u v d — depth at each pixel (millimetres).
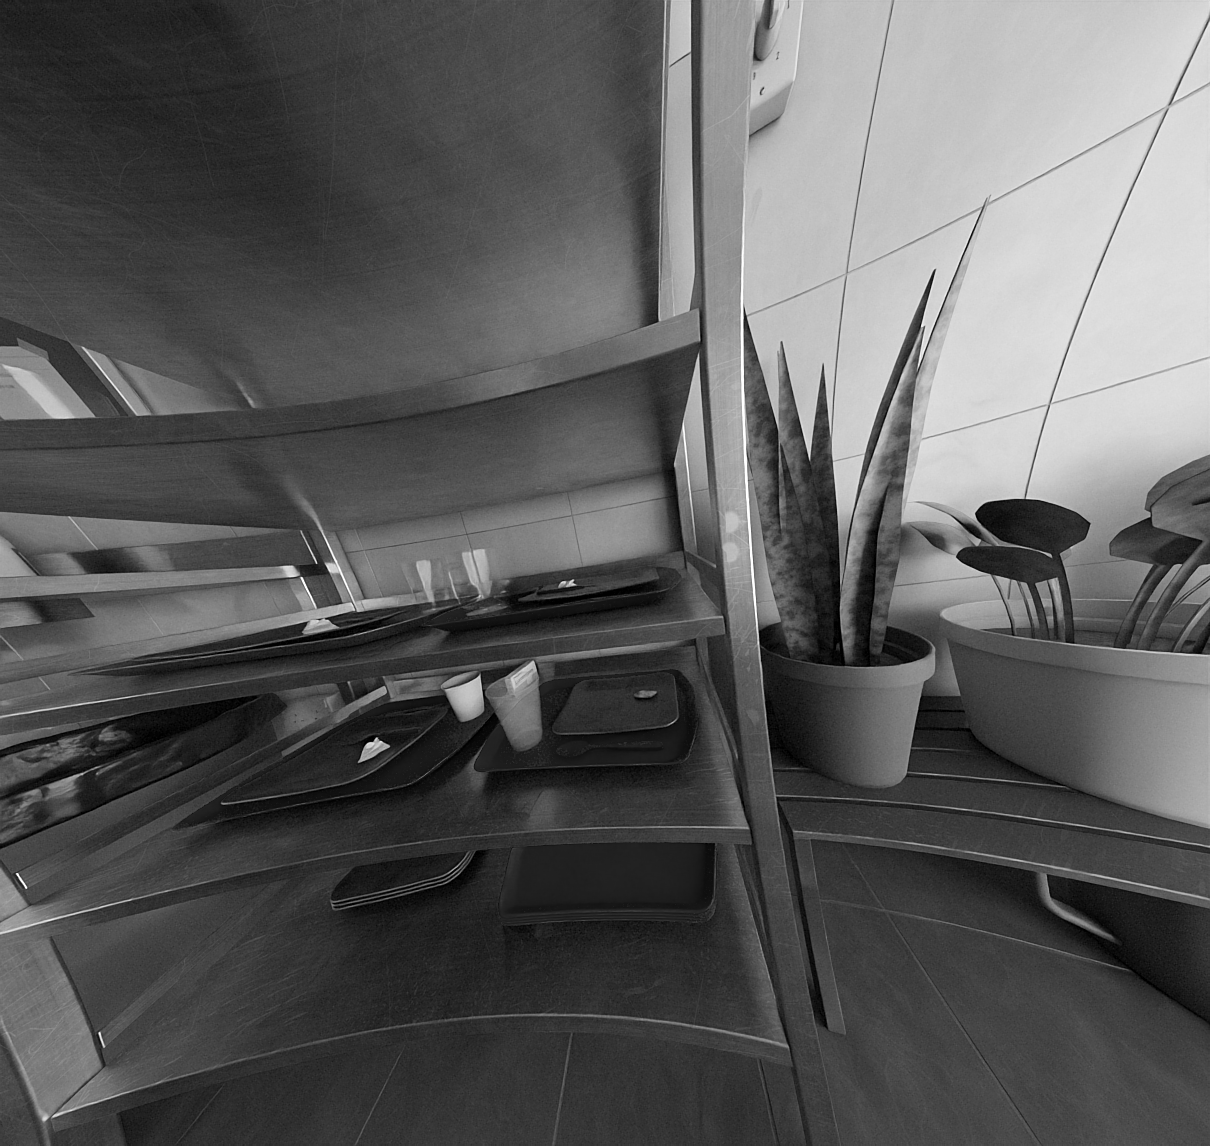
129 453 341
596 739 529
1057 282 576
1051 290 578
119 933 669
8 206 430
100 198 411
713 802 382
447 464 419
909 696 474
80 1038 548
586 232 435
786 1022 391
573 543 760
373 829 453
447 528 792
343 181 378
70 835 624
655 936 486
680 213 599
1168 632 554
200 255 450
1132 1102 518
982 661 538
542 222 417
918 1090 508
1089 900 621
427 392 281
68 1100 549
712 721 532
